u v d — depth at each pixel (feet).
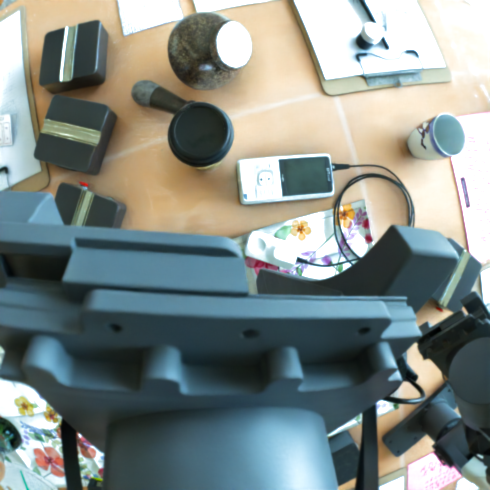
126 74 1.184
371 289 0.254
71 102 1.074
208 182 1.259
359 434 1.442
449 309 1.268
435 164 1.304
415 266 0.219
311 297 0.182
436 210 1.329
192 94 1.213
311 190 1.184
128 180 1.238
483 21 1.226
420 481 1.532
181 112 0.879
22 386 1.306
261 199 1.178
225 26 0.898
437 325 0.892
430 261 0.217
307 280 0.383
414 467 1.507
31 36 1.119
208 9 1.162
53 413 1.330
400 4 1.184
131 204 1.250
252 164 1.161
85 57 1.055
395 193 1.308
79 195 1.120
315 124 1.256
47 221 0.180
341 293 0.299
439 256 0.215
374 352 0.168
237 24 0.923
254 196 1.175
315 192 1.185
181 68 1.003
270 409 0.177
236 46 0.960
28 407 1.320
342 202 1.299
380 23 1.194
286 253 1.216
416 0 1.190
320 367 0.177
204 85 1.075
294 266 1.312
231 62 0.975
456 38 1.235
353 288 0.281
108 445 0.179
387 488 1.496
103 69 1.140
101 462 1.376
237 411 0.169
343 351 0.173
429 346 0.890
